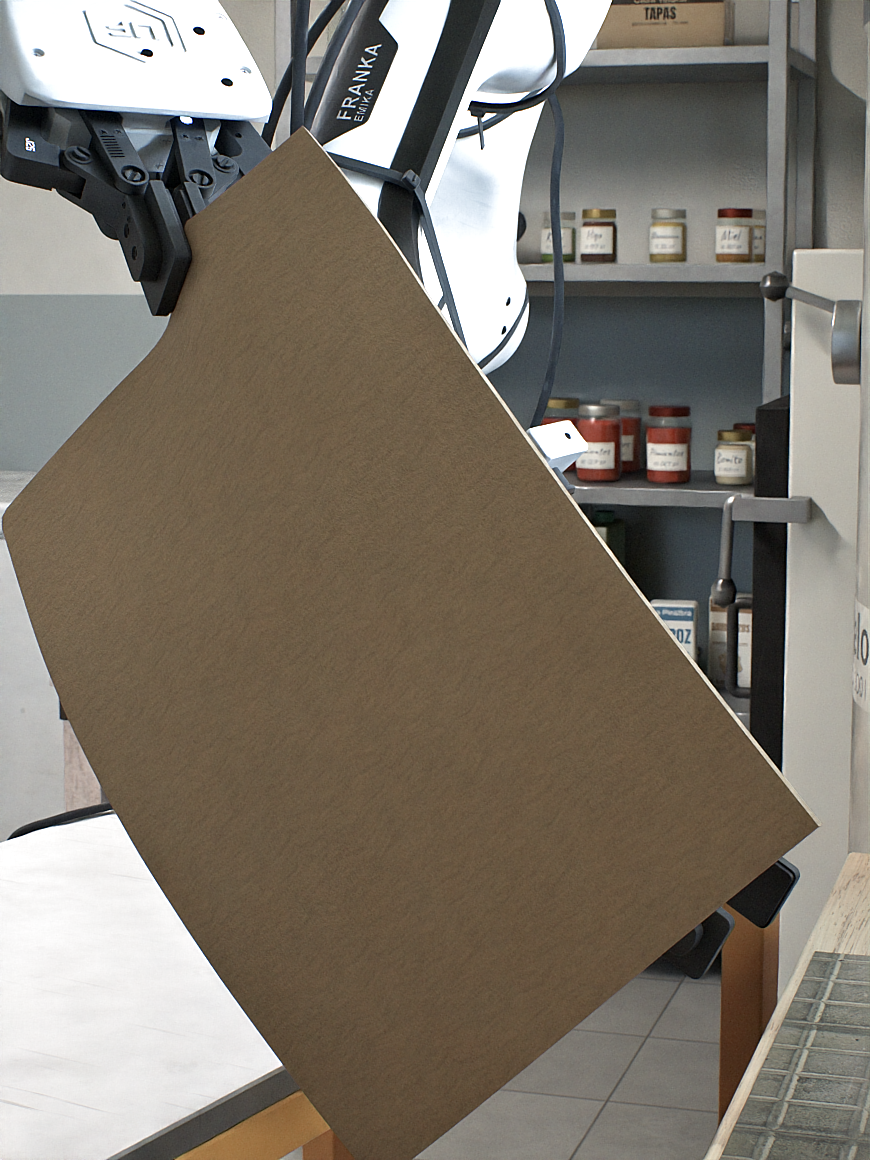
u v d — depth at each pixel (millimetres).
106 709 805
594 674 713
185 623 782
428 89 974
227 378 774
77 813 1466
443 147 974
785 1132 992
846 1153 968
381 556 744
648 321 4183
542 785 722
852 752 1795
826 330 2756
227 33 869
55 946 1195
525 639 723
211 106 834
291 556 759
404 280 746
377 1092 762
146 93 821
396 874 746
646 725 706
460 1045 743
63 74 812
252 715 768
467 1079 744
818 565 2798
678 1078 3496
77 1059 1025
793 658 2823
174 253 787
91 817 1474
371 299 750
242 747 771
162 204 801
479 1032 739
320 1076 772
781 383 3739
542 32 1039
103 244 4483
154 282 805
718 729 697
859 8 3994
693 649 3931
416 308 743
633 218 4165
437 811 738
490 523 728
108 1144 925
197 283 789
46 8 837
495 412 728
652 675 705
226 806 776
